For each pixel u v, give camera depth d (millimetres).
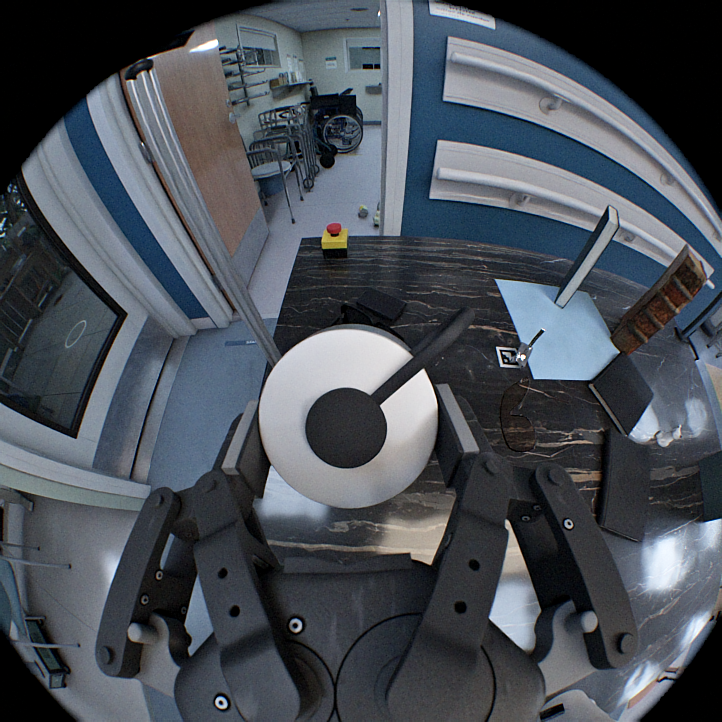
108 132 341
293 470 95
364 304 535
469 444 74
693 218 348
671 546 292
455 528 51
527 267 604
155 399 1315
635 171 392
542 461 399
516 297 552
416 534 368
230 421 1238
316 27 1401
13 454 409
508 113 430
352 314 489
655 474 362
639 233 586
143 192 654
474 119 492
